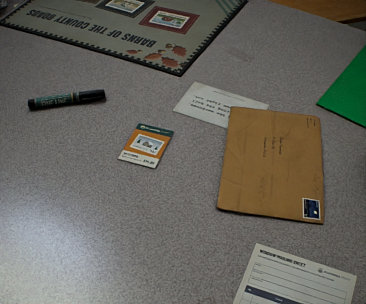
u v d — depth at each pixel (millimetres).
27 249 677
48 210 719
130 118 843
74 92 860
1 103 868
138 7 1070
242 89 897
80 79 909
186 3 1083
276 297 637
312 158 784
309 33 1026
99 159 783
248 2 1101
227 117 847
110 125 832
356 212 726
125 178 759
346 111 862
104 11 1059
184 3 1083
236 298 636
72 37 993
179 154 792
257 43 993
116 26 1019
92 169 770
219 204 723
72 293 637
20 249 677
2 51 971
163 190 746
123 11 1058
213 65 941
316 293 641
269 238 695
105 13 1053
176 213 720
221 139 814
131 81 906
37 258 668
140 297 636
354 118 851
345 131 835
